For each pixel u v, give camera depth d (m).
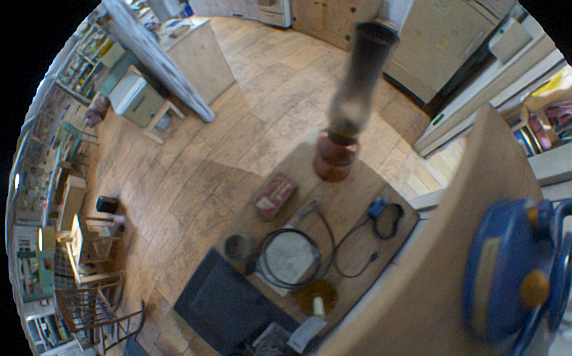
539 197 0.091
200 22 0.594
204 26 0.634
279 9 1.069
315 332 0.476
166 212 1.336
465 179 0.091
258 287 0.481
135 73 0.660
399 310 0.087
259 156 1.359
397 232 0.490
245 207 0.490
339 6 0.870
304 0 0.922
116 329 0.869
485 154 0.092
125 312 1.284
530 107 0.542
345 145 0.316
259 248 0.480
